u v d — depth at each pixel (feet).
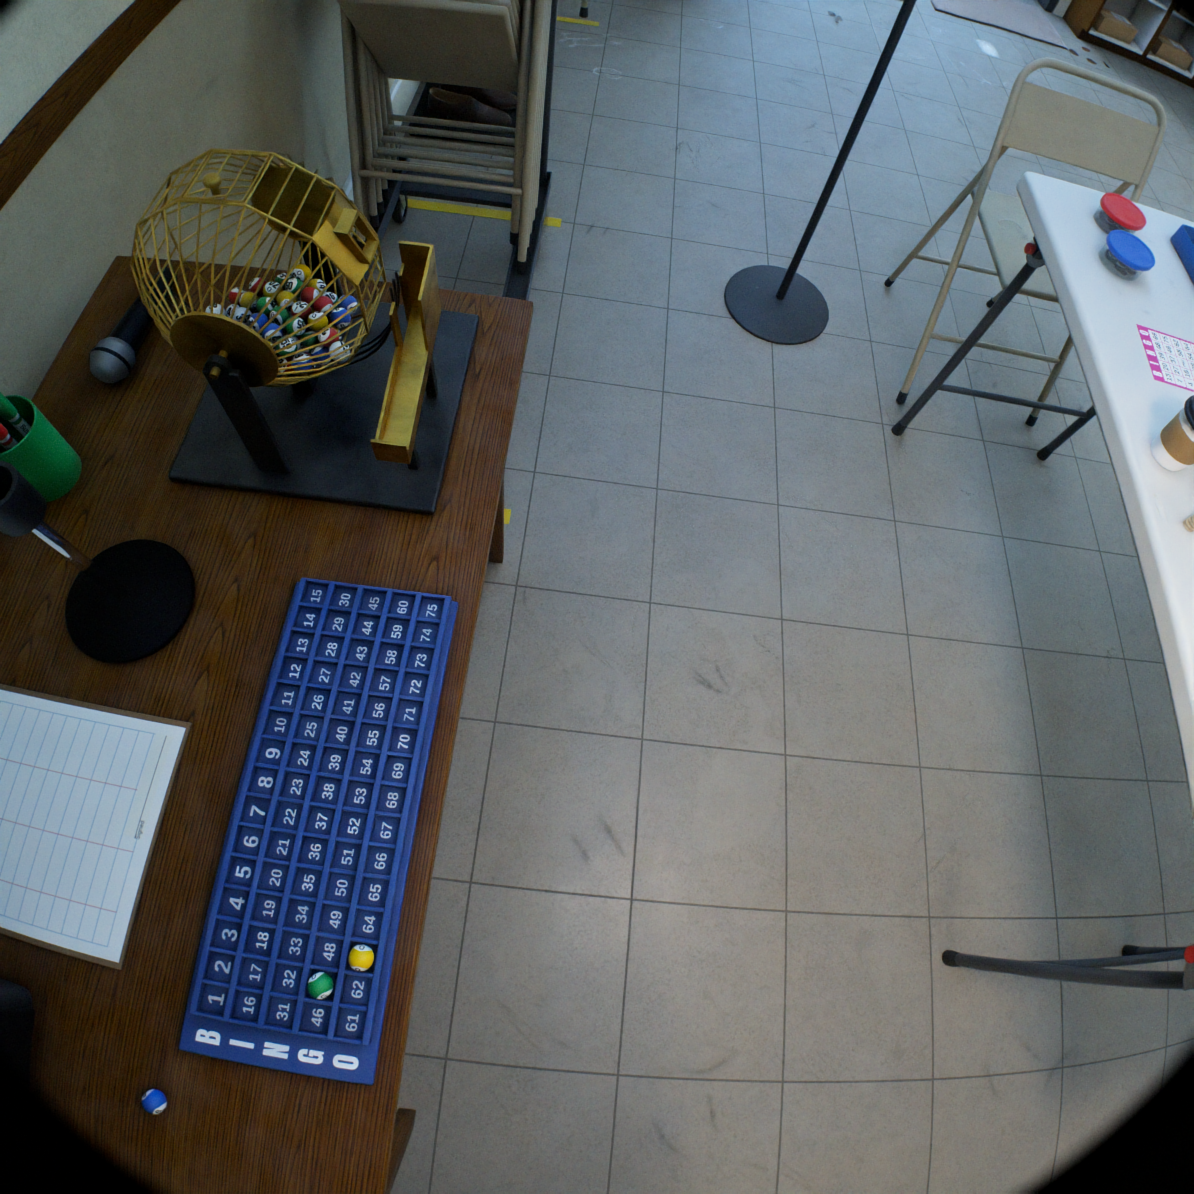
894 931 4.211
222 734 2.095
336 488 2.478
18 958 1.721
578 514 5.342
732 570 5.261
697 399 5.974
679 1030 3.856
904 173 7.904
